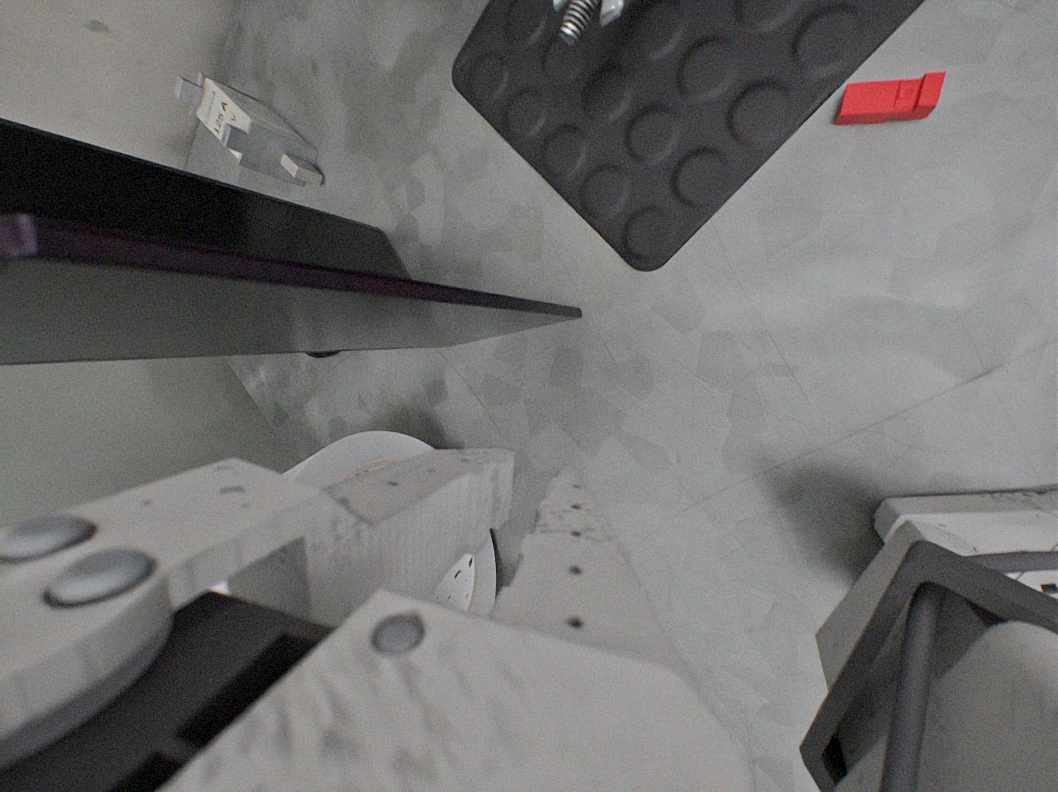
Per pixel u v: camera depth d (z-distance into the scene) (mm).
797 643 160
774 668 164
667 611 181
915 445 136
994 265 122
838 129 133
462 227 198
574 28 112
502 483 95
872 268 134
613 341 174
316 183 230
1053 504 115
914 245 129
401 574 68
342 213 230
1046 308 118
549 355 188
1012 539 117
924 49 122
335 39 216
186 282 53
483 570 200
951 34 119
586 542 63
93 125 248
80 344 76
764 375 152
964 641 75
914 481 137
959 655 75
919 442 135
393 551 64
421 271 212
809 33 130
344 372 247
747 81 139
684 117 148
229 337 93
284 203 171
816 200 138
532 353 192
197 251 51
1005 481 127
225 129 197
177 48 246
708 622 173
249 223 151
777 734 167
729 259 152
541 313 142
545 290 184
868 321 136
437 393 219
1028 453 124
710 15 141
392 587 66
